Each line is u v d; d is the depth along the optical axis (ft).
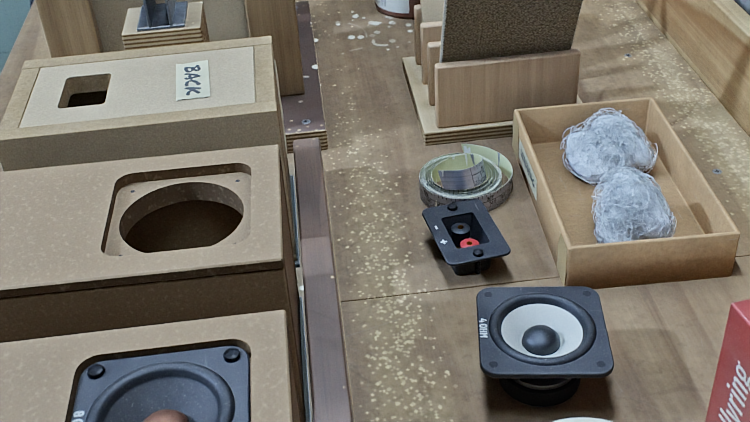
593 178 2.184
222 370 1.232
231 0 2.423
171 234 1.711
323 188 2.091
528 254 2.027
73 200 1.560
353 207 2.206
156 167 1.628
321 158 2.196
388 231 2.123
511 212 2.153
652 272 1.908
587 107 2.312
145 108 1.803
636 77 2.629
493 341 1.635
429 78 2.442
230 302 1.441
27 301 1.403
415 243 2.082
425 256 2.042
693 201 2.082
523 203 2.179
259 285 1.427
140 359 1.258
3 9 7.703
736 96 2.389
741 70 2.347
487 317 1.685
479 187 2.166
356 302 1.934
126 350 1.262
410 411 1.687
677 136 2.164
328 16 3.082
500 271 1.987
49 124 1.776
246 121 1.772
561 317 1.697
